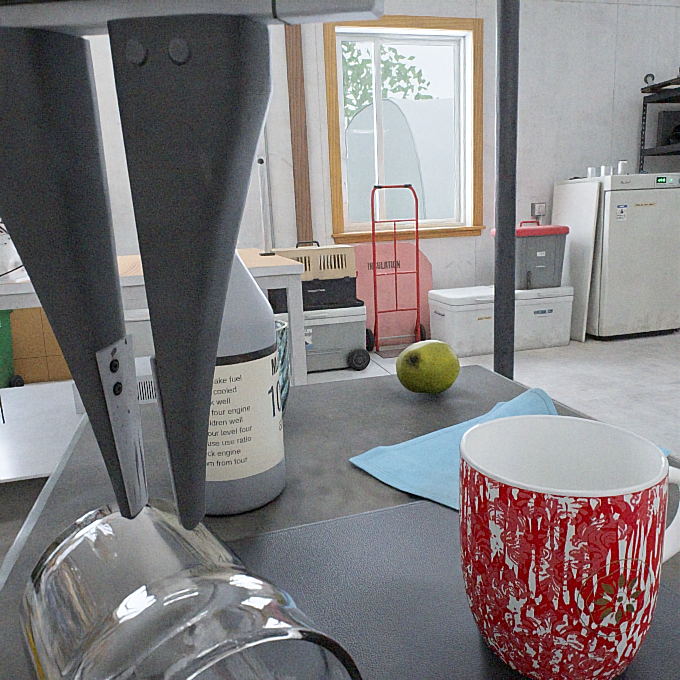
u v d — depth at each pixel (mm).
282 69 3946
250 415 385
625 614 220
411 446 493
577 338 4278
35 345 3821
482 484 232
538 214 4575
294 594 304
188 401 141
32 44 117
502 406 514
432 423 553
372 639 269
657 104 4724
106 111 3725
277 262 1995
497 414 499
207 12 110
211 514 395
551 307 4061
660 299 4221
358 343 3761
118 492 160
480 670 248
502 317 2001
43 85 120
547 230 3977
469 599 257
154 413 621
